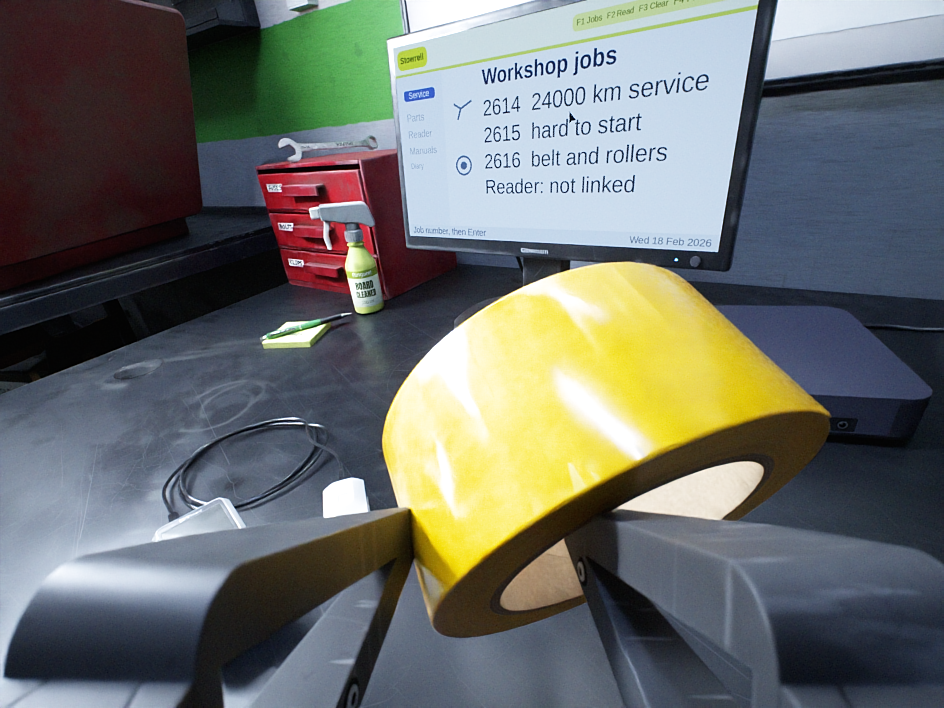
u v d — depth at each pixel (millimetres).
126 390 617
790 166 661
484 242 661
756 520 328
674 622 270
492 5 762
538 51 530
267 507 391
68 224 790
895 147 596
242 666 274
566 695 243
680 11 445
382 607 92
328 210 704
